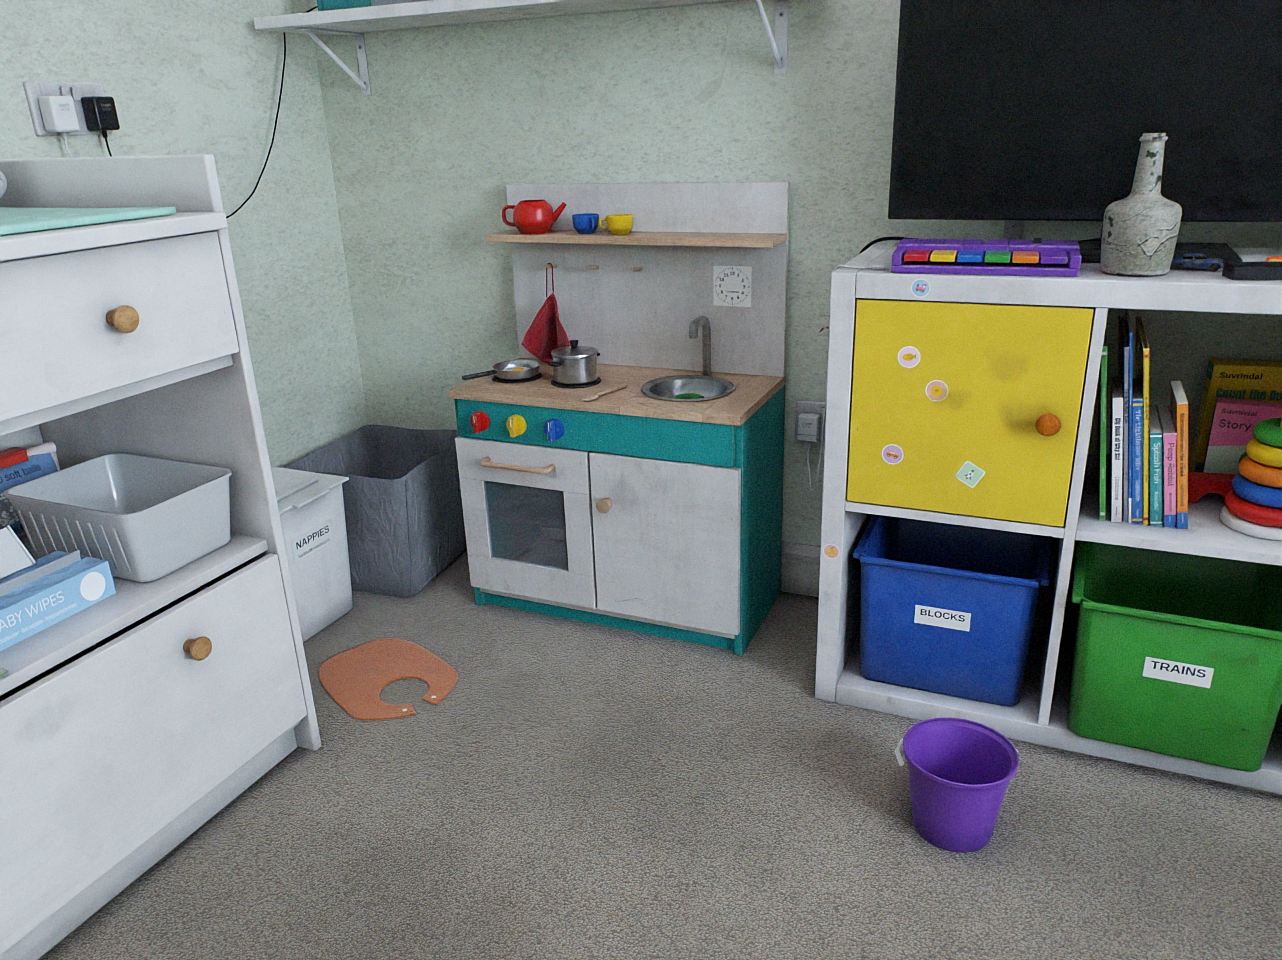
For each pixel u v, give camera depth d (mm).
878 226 1801
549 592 2005
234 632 1437
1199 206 1441
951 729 1440
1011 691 1613
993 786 1300
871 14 1683
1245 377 1551
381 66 2109
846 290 1462
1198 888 1290
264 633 1495
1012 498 1471
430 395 2367
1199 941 1209
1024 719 1595
